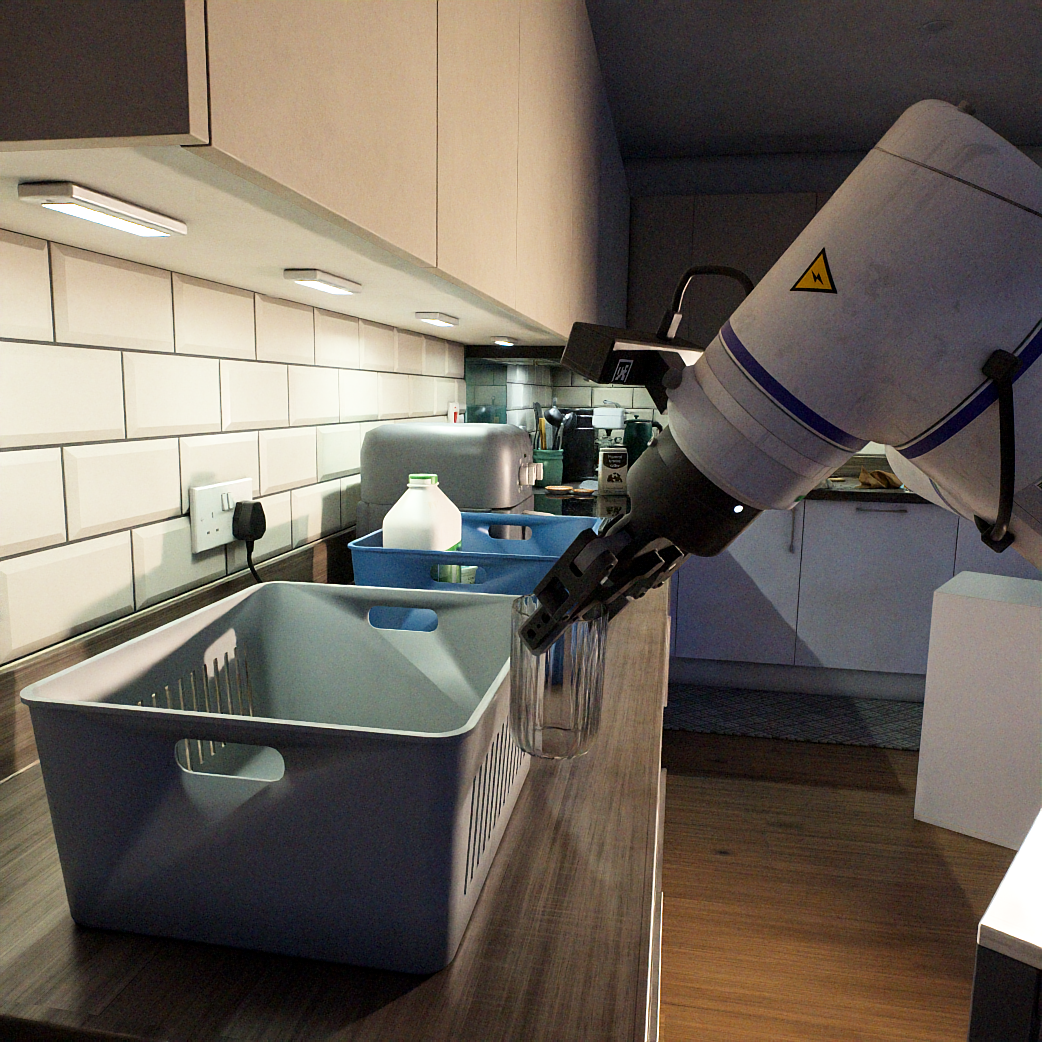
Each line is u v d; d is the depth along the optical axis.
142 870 0.542
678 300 0.501
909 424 0.394
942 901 2.123
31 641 0.812
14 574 0.787
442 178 0.807
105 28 0.395
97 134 0.403
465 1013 0.494
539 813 0.731
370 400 1.683
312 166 0.526
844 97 3.077
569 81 1.626
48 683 0.560
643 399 4.055
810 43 2.615
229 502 1.141
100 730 0.525
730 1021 1.702
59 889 0.608
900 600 3.399
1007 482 0.360
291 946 0.533
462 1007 0.498
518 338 2.099
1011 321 0.364
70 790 0.539
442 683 0.834
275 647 0.859
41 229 0.748
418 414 2.010
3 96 0.409
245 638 0.813
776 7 2.378
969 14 2.401
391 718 0.846
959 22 2.453
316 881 0.519
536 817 0.724
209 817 0.524
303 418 1.384
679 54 2.716
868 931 1.998
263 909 0.531
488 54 0.969
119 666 0.630
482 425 1.535
